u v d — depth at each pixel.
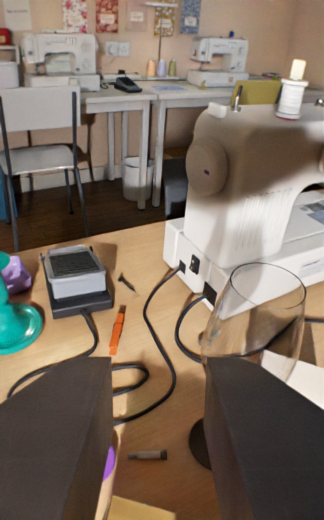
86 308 0.553
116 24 2.247
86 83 1.958
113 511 0.250
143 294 0.610
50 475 0.062
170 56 2.581
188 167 0.488
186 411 0.437
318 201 0.781
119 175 2.915
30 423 0.078
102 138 2.694
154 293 0.605
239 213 0.474
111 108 1.992
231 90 2.296
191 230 0.567
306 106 0.533
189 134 3.023
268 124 0.426
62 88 1.554
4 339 0.498
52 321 0.548
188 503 0.352
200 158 0.462
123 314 0.547
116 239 0.746
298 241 0.603
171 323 0.558
